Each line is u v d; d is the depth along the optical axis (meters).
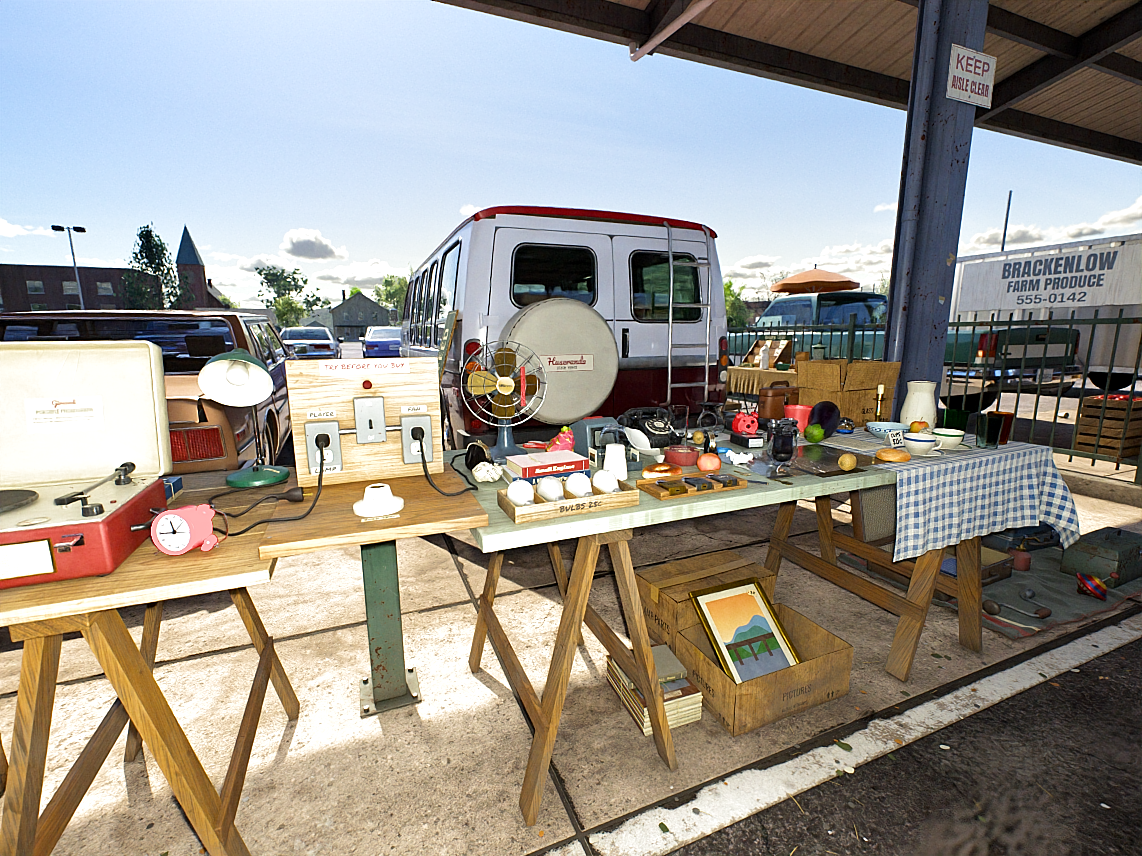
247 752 1.149
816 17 5.364
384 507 1.024
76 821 1.221
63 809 1.000
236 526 1.032
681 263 3.258
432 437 1.309
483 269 2.933
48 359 1.028
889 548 2.538
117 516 0.843
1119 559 2.251
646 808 1.250
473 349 2.966
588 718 1.537
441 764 1.376
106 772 1.359
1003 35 5.573
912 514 1.441
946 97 2.533
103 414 1.061
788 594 2.258
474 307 2.947
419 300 4.838
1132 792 1.276
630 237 3.253
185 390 2.792
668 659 1.631
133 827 1.205
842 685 1.614
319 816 1.228
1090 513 3.232
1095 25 5.805
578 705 1.592
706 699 1.569
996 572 2.320
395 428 1.248
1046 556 2.589
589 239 3.145
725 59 5.497
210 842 0.927
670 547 2.765
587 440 1.558
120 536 0.847
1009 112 7.331
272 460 3.850
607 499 1.107
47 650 0.802
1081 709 1.557
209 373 1.210
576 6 4.799
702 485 1.215
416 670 1.764
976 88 2.602
